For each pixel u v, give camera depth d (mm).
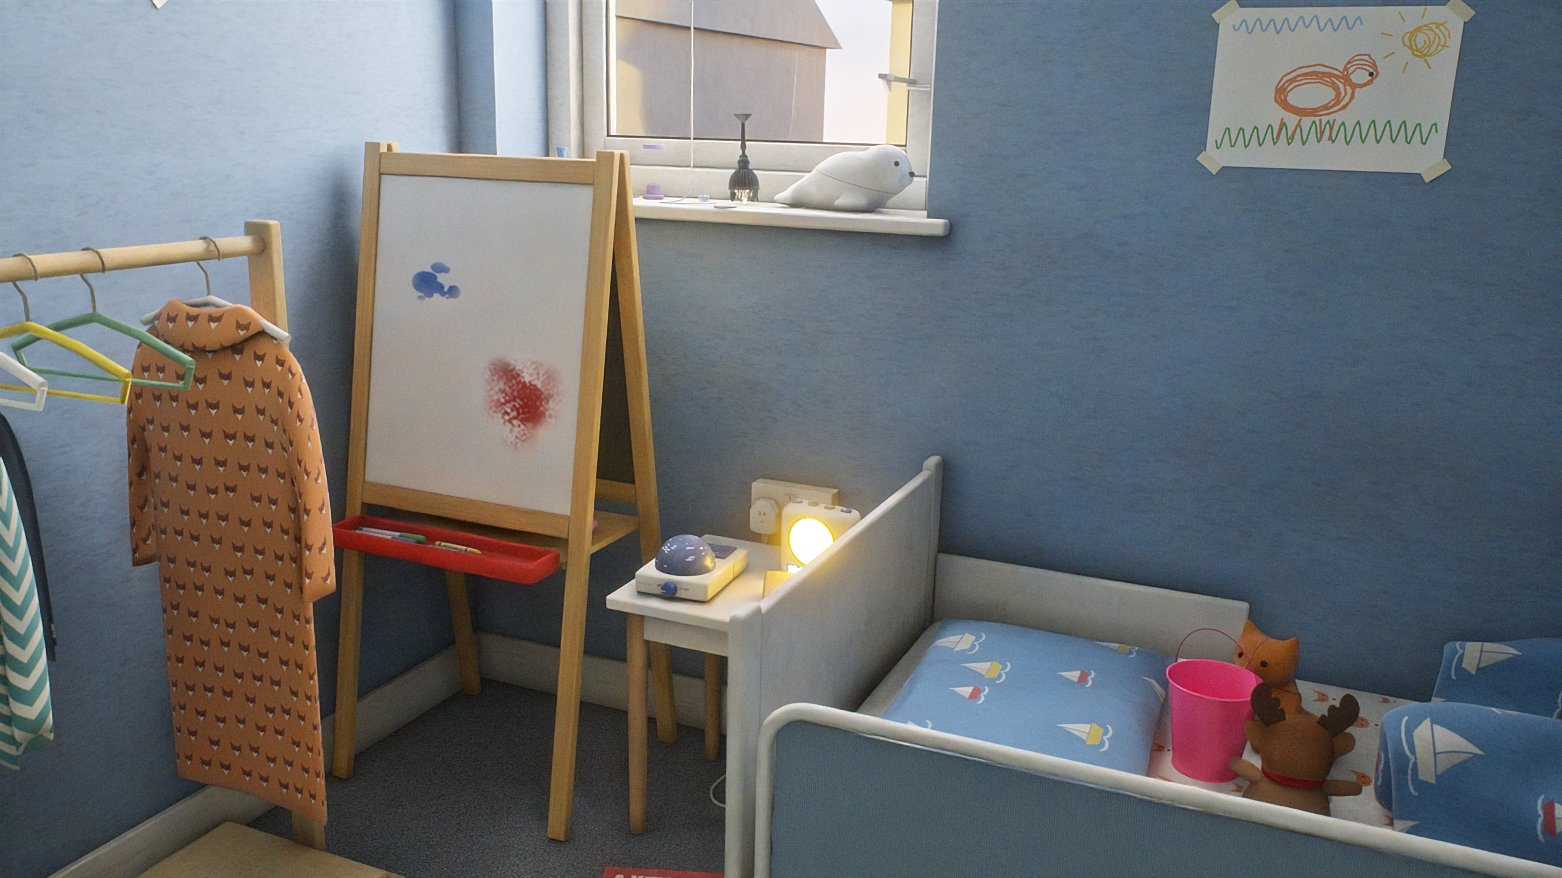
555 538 1990
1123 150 1797
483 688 2443
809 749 1298
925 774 1249
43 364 1563
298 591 1572
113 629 1705
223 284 1804
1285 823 1106
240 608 1613
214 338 1517
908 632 1931
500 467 1932
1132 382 1864
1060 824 1202
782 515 1923
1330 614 1822
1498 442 1686
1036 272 1885
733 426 2152
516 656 2442
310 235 1947
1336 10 1650
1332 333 1739
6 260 1289
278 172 1873
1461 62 1608
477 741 2237
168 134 1689
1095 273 1851
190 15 1698
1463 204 1641
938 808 1252
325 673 2099
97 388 1637
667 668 2179
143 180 1662
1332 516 1792
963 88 1869
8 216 1498
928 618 2024
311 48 1902
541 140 2343
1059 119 1823
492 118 2212
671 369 2177
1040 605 1959
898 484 2052
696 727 2306
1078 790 1187
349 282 2038
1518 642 1614
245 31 1785
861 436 2060
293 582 1568
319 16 1909
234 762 1685
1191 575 1891
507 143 2248
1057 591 1942
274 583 1582
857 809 1290
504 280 1907
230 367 1536
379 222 1993
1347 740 1387
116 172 1624
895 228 1923
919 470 2032
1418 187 1658
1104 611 1919
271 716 1633
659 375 2189
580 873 1855
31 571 1209
